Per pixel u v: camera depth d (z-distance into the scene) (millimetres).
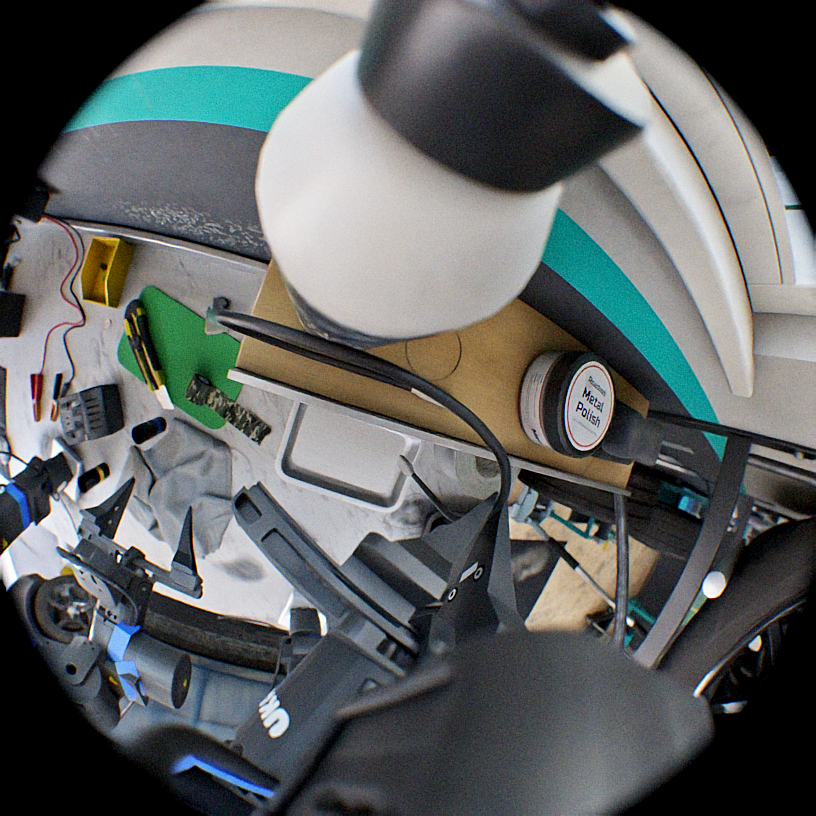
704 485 1122
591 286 158
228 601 419
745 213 51
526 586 1923
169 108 65
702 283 71
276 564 87
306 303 60
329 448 442
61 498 258
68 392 270
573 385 194
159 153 104
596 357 199
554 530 1908
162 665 130
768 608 113
